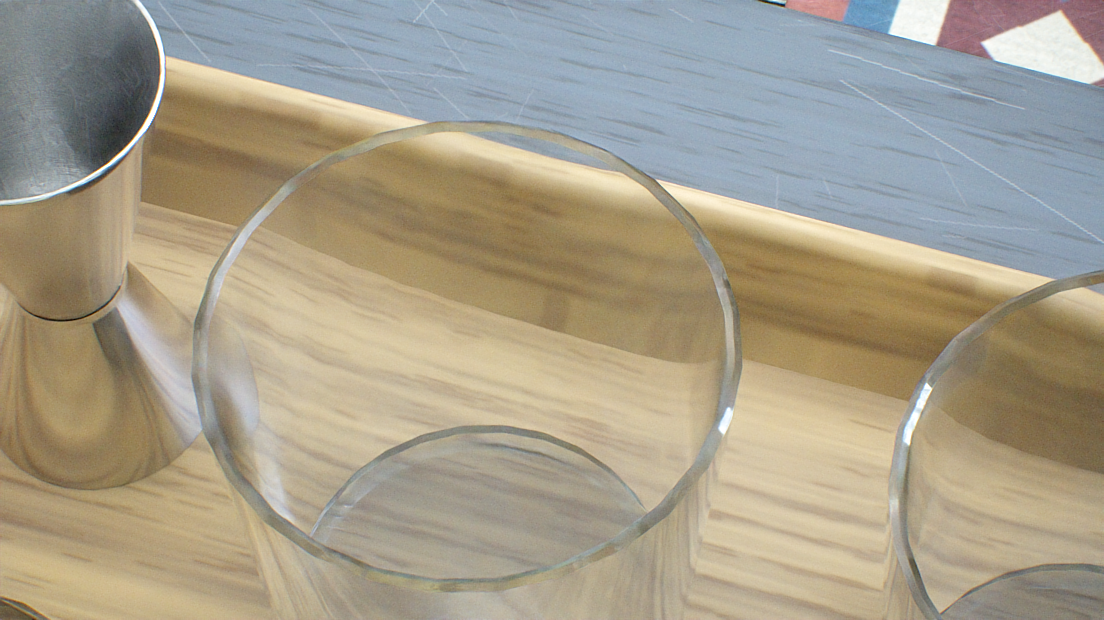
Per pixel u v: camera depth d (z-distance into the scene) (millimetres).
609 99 511
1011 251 493
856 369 470
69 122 429
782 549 455
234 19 521
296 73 514
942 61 515
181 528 458
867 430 467
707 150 505
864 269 459
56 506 460
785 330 471
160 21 521
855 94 511
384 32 519
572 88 512
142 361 449
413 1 523
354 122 472
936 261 457
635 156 504
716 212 462
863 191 500
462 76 514
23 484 462
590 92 512
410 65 515
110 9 409
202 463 464
